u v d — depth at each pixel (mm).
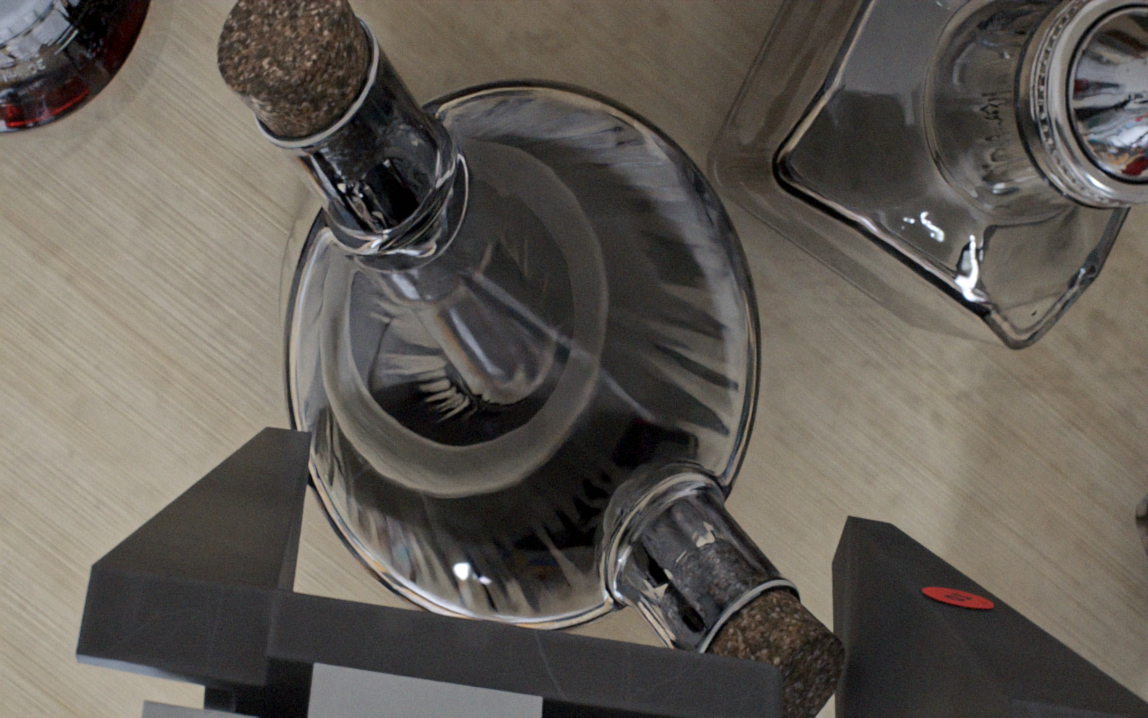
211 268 499
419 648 235
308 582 505
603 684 235
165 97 495
